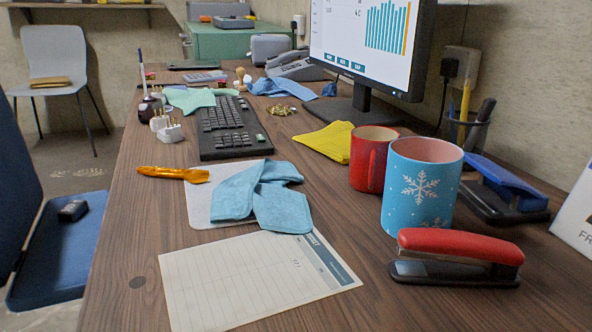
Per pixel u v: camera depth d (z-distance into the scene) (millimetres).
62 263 893
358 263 482
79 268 882
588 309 420
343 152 770
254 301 420
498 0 760
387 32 827
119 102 3077
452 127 725
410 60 770
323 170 729
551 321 403
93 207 1111
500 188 609
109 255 490
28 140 2852
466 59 811
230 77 1482
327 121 971
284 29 2032
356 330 387
